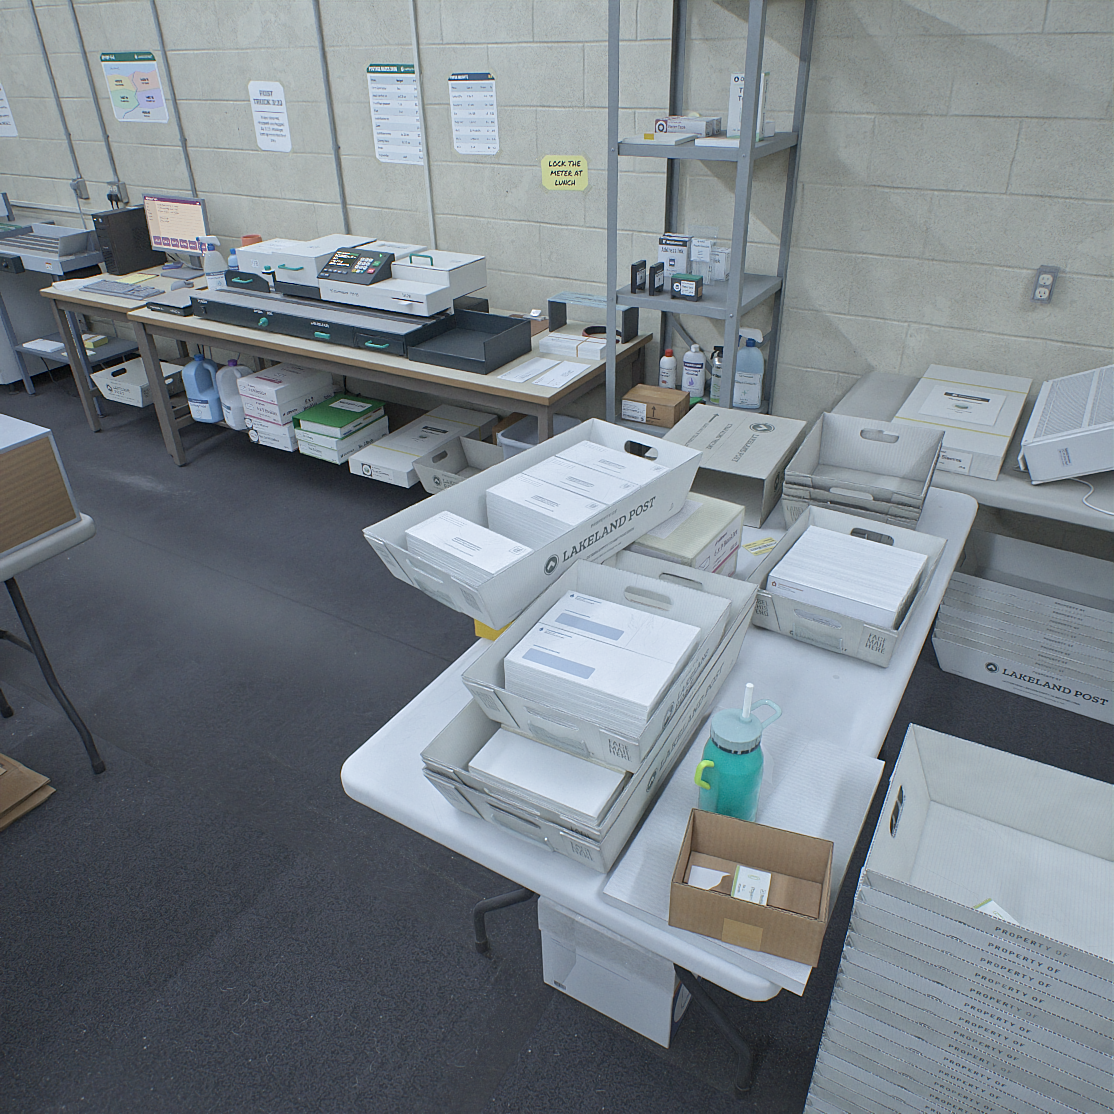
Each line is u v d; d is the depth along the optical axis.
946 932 1.040
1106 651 2.403
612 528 1.631
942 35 2.461
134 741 2.553
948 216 2.660
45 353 4.747
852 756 1.398
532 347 3.217
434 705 1.572
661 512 1.757
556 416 3.211
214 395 4.001
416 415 4.051
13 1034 1.809
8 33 4.536
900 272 2.804
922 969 1.086
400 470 3.397
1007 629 2.536
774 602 1.649
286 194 4.033
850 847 1.246
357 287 3.284
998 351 2.759
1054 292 2.604
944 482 2.264
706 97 2.871
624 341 3.217
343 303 3.432
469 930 1.991
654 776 1.314
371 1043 1.775
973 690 2.643
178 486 3.982
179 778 2.422
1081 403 2.274
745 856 1.211
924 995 1.103
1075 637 2.436
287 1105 1.676
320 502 3.809
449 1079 1.710
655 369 3.436
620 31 2.918
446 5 3.199
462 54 3.255
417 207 3.680
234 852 2.198
